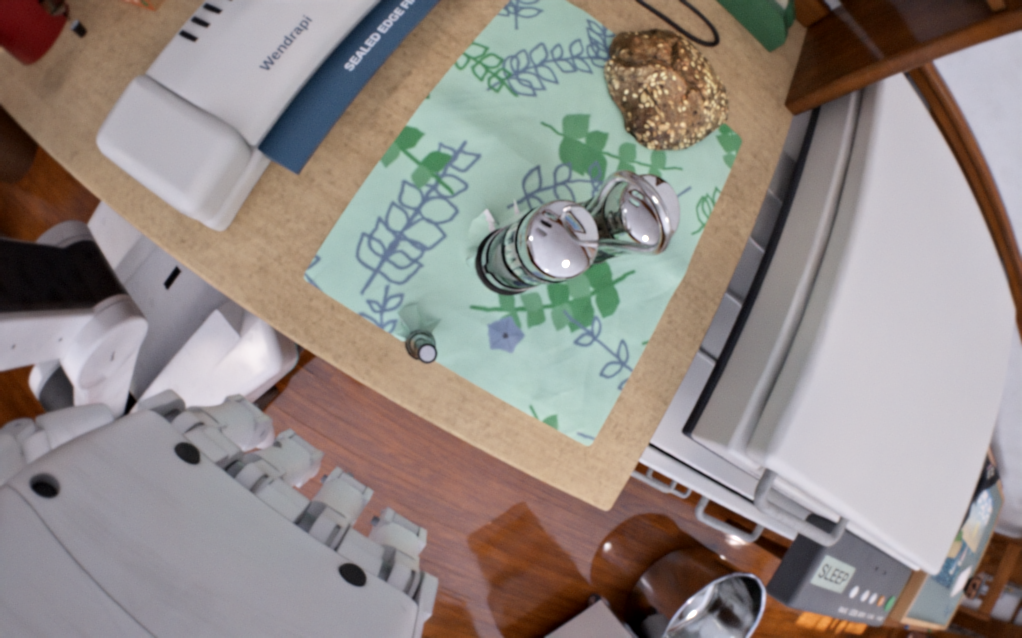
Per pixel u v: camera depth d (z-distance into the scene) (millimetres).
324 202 309
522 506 1281
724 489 555
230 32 218
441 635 1224
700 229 379
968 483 406
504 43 338
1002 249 456
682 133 347
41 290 335
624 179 192
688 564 1281
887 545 364
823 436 301
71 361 419
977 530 854
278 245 302
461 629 1239
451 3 328
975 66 291
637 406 367
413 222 322
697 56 337
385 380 321
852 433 311
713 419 361
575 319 352
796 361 311
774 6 351
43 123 237
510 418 342
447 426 331
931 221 350
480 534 1253
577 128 352
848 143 365
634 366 365
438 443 1224
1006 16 124
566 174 349
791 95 399
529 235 220
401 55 320
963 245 376
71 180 936
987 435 421
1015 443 814
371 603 74
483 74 334
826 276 321
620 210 232
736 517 1473
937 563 395
